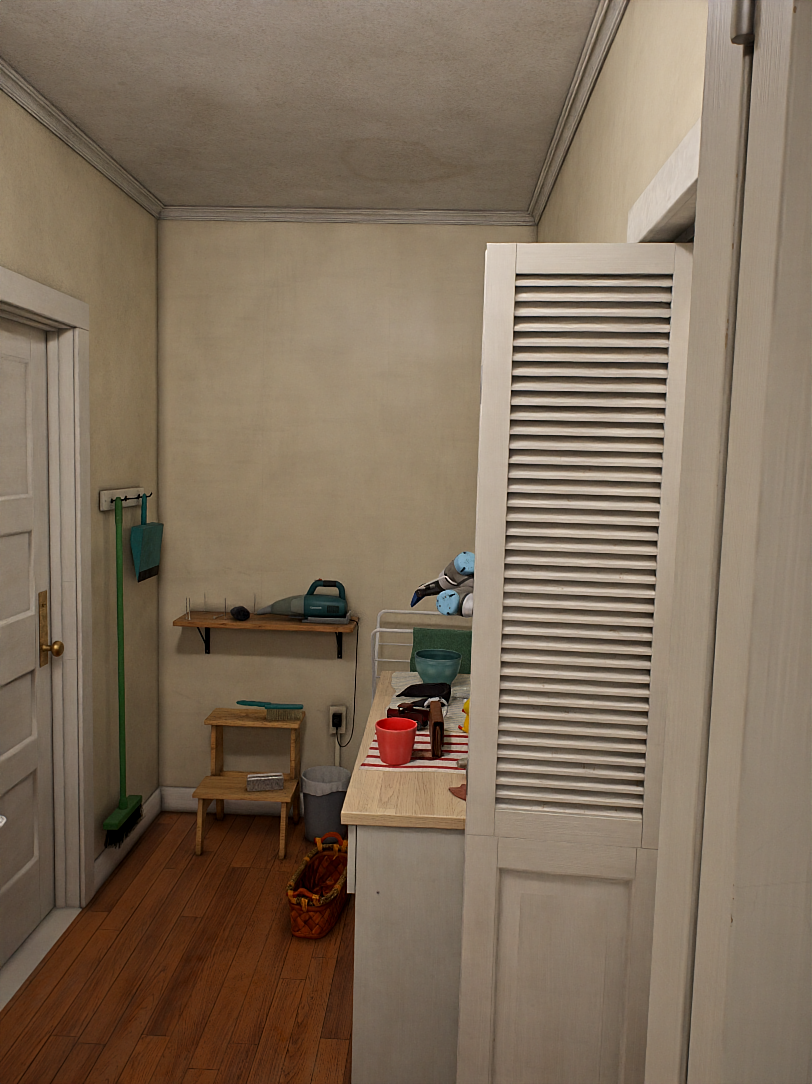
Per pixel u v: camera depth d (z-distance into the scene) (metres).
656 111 1.543
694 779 0.220
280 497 3.745
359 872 1.902
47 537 2.899
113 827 3.173
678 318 1.489
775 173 0.174
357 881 1.904
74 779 3.004
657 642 1.548
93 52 2.221
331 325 3.661
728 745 0.192
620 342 1.508
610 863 1.598
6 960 2.709
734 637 0.191
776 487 0.176
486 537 1.567
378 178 3.171
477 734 1.605
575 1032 1.639
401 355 3.661
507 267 1.515
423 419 3.684
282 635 3.806
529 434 1.563
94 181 2.993
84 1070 2.261
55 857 3.025
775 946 0.186
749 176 0.193
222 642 3.821
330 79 2.343
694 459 0.226
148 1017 2.479
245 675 3.832
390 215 3.587
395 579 3.759
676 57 1.415
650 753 1.569
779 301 0.173
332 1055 2.343
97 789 3.190
